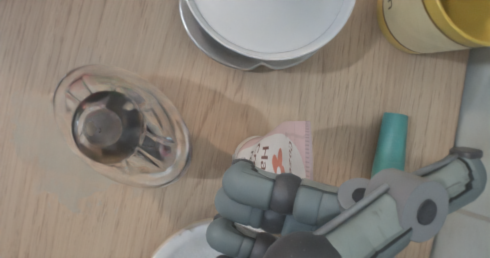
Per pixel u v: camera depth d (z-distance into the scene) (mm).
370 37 325
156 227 302
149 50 300
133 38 298
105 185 296
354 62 323
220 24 250
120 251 298
